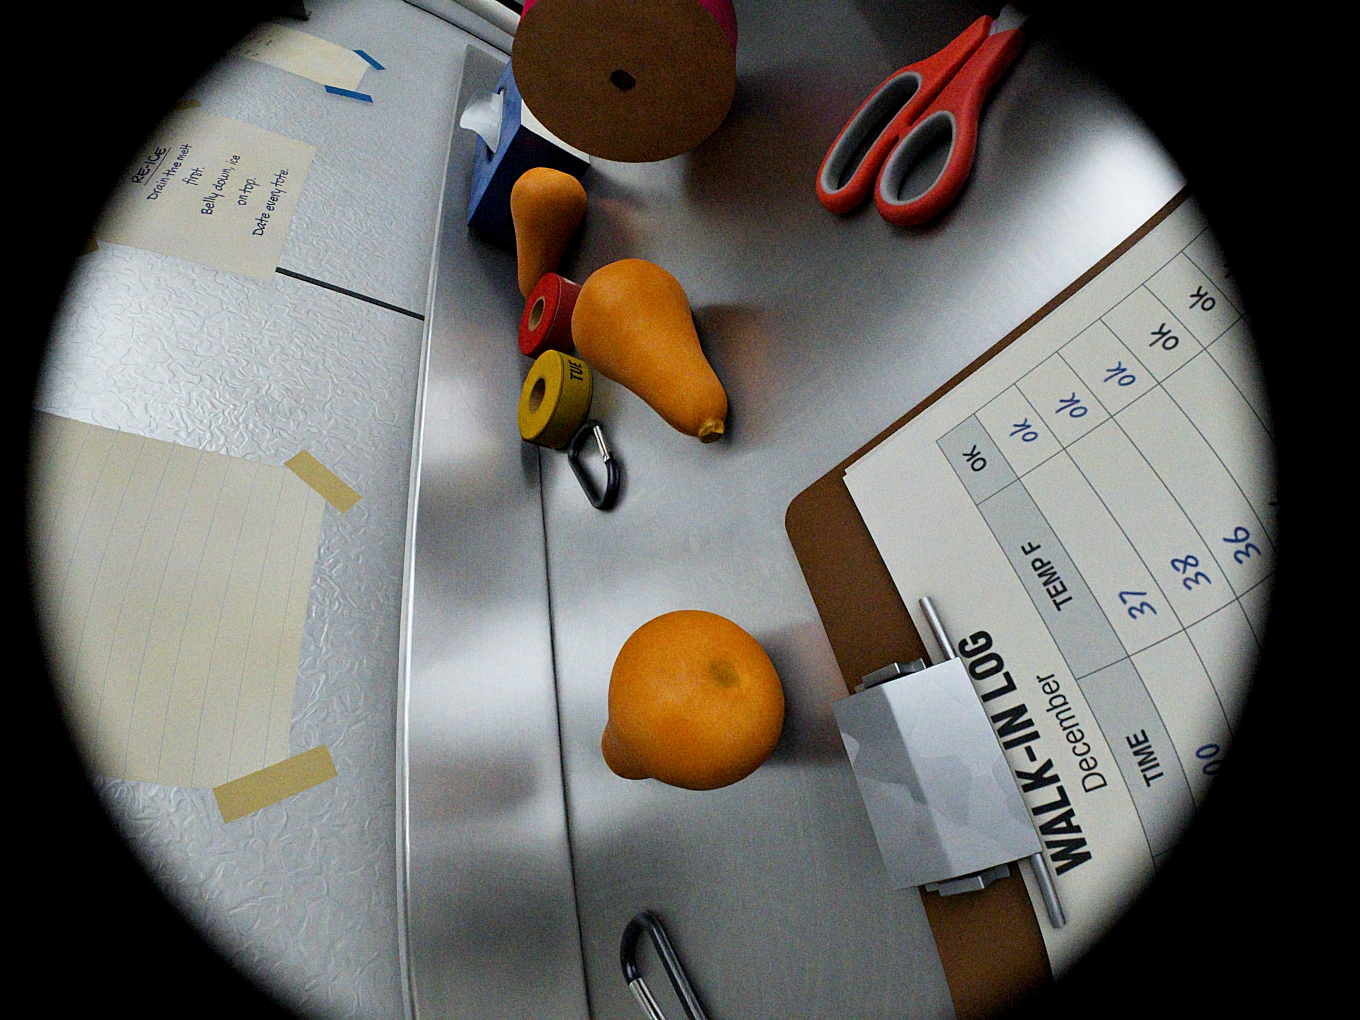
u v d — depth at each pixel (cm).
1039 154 16.8
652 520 31.3
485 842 28.9
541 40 28.2
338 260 46.4
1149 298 13.3
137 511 27.7
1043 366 15.6
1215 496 11.5
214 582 28.7
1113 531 13.4
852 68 24.8
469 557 37.3
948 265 19.3
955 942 14.3
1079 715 13.2
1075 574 14.0
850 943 17.2
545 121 34.1
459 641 33.9
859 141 23.3
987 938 13.6
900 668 16.8
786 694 21.7
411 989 23.1
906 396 19.9
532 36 27.9
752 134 30.5
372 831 27.9
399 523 38.1
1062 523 14.5
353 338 43.4
